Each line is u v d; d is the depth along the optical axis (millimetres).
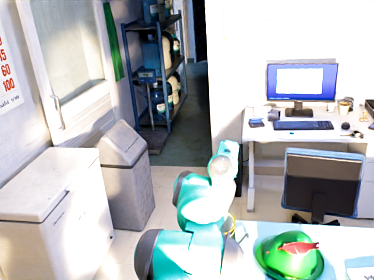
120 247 2697
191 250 643
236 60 3039
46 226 1846
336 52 2867
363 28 2755
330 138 2504
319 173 2039
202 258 634
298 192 2157
